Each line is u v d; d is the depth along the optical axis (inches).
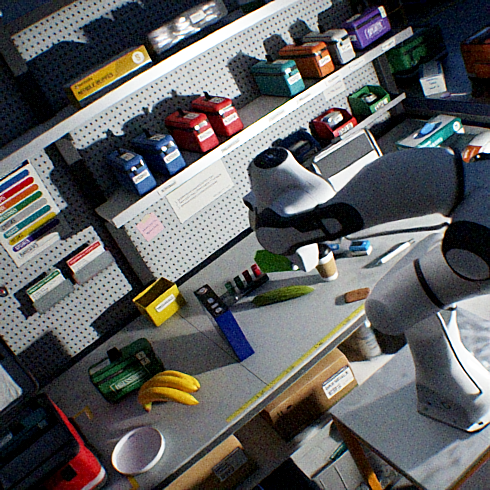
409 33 80.20
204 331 68.87
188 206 79.10
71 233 71.51
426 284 38.89
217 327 61.76
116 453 57.08
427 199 31.99
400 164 33.02
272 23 78.23
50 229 69.82
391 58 101.90
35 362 73.24
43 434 57.82
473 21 231.50
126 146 72.30
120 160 65.71
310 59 74.31
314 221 37.92
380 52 78.27
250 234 83.33
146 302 76.34
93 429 62.06
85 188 69.32
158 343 70.67
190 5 71.37
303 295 66.72
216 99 70.22
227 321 59.14
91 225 72.65
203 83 75.43
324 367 68.30
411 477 44.67
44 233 69.54
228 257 80.61
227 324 59.27
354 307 61.33
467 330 54.99
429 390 47.71
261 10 66.21
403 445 47.54
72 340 75.29
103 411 64.01
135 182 65.47
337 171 76.34
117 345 73.98
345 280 65.74
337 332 59.27
